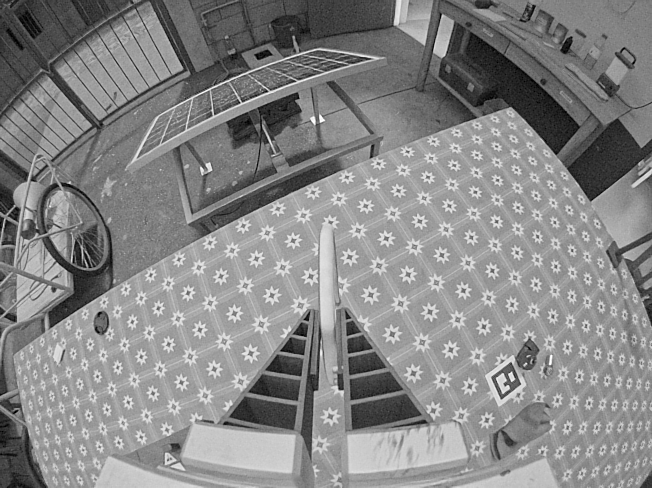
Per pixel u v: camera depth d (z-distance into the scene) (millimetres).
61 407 429
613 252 469
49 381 454
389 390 74
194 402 446
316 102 1599
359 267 524
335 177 600
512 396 406
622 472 255
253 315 504
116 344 492
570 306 452
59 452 377
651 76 483
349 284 513
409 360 455
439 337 465
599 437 323
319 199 582
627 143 814
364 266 524
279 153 1040
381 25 2190
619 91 718
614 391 357
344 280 517
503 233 526
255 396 65
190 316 509
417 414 58
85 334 503
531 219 533
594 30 648
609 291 447
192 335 495
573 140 870
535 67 862
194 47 1921
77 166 1901
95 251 1535
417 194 572
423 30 2230
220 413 438
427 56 1510
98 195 1719
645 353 367
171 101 2030
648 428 279
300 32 2272
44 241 918
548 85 853
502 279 491
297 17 1987
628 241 1273
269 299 513
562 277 477
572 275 476
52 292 1050
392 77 1905
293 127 1748
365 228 551
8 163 1495
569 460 323
